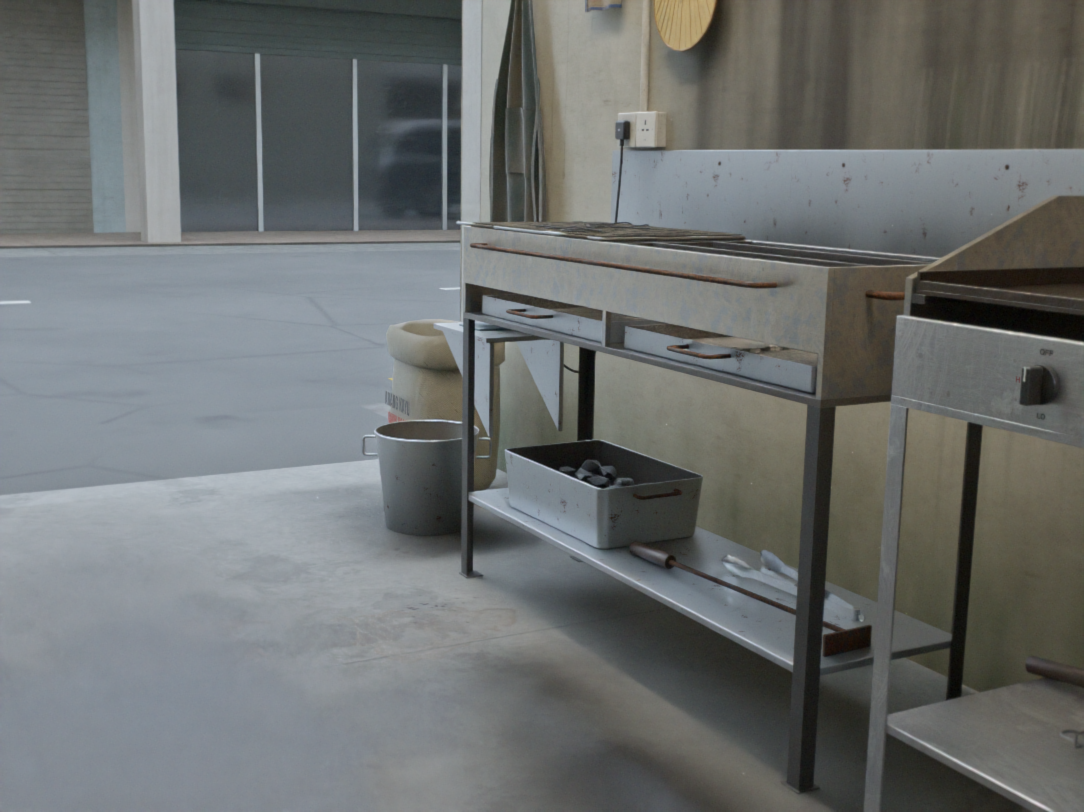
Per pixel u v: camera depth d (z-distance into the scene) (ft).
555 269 8.595
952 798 6.731
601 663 8.467
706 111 10.128
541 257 8.454
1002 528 7.854
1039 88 7.379
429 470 11.117
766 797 6.688
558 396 10.425
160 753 7.078
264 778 6.813
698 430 10.544
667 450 10.957
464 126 13.918
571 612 9.422
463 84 13.868
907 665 8.529
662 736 7.399
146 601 9.496
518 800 6.625
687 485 8.882
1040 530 7.607
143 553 10.646
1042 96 7.365
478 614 9.346
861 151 8.643
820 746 7.308
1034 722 6.081
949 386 5.530
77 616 9.162
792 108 9.241
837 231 8.901
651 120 10.607
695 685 8.136
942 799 6.718
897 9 8.290
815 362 7.534
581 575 10.276
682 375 10.686
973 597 8.084
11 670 8.183
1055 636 7.567
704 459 10.499
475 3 13.487
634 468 9.694
